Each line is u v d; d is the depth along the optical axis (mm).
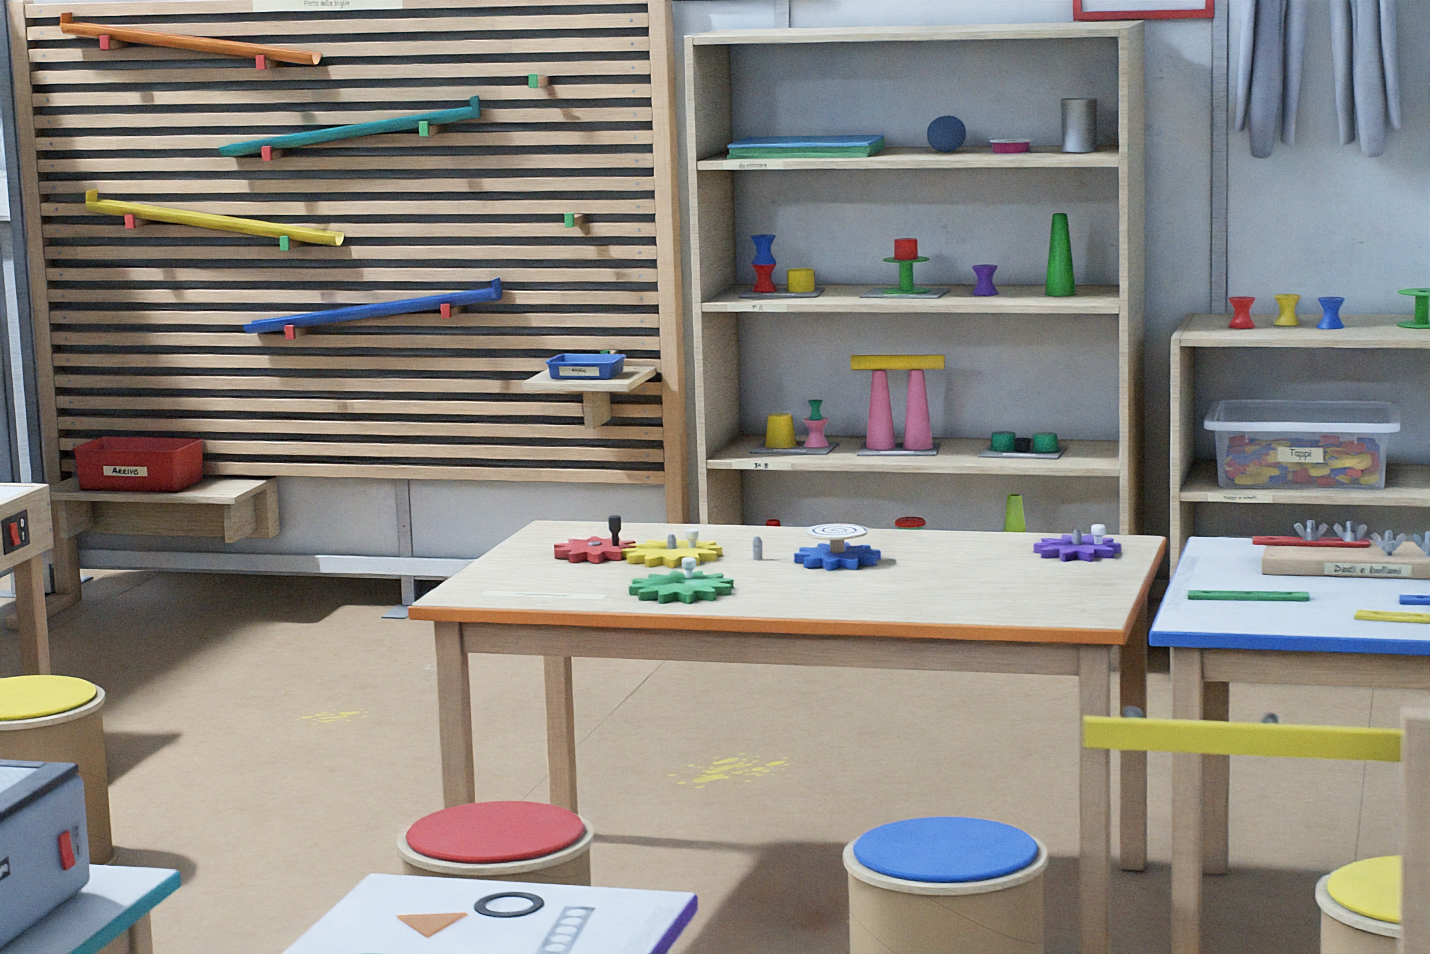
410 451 6462
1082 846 4147
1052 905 4531
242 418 6574
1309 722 5488
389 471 6485
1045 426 6126
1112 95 5946
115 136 6498
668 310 6233
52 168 6545
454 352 6433
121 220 6576
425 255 6356
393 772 5352
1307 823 4892
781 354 6244
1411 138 5842
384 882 3247
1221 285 5996
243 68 6375
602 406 6251
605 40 6149
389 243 6419
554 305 6349
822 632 4151
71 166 6532
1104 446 6024
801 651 4209
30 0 6509
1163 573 6161
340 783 5294
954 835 3933
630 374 6169
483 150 6317
